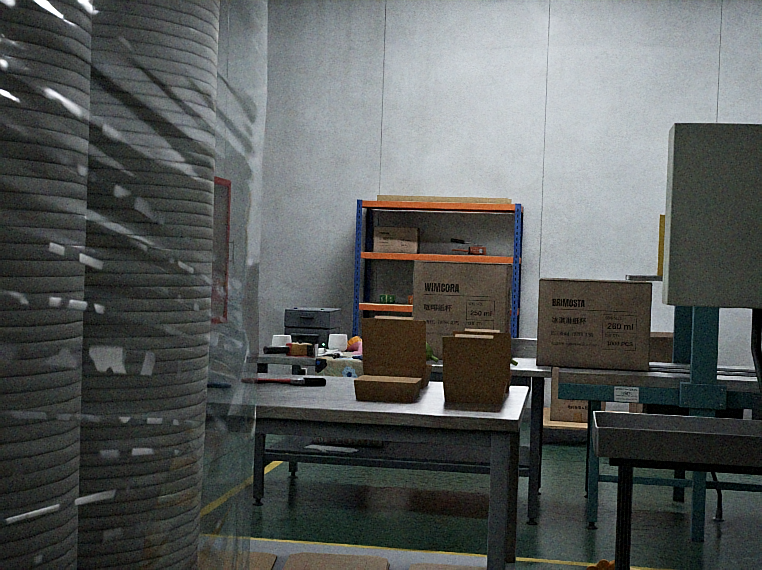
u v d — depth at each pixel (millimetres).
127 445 548
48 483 437
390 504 5221
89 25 460
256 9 8365
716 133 2521
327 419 2612
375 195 8246
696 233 2532
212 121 598
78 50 445
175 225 562
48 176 428
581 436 7513
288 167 8346
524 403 2873
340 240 8293
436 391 3029
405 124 8202
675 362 5512
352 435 2631
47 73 425
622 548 2807
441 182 8167
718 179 2522
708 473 6310
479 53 8109
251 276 8405
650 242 7940
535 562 4294
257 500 5114
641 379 4806
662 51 7906
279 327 8377
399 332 3033
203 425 608
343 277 8294
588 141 7997
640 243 7951
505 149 8090
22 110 415
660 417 2947
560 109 8024
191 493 589
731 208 2519
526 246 8078
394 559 3179
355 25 8249
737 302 2520
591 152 7995
